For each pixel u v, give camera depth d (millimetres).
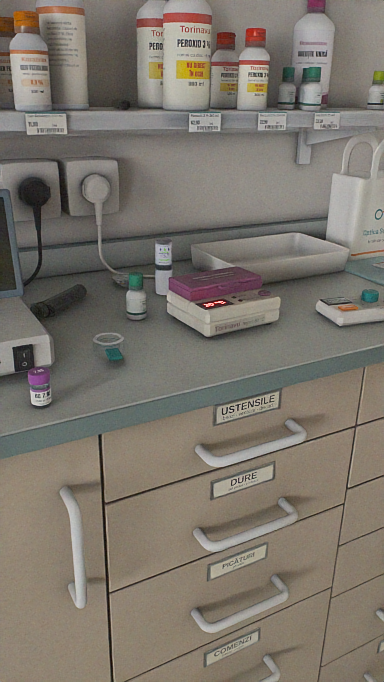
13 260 685
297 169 1144
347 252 1012
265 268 937
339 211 1094
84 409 579
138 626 743
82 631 700
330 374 711
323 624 949
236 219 1118
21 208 875
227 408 680
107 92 922
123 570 696
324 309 811
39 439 552
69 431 565
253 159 1089
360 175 1128
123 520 668
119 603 712
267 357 699
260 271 935
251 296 781
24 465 581
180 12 760
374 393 801
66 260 973
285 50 1041
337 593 936
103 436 614
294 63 985
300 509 814
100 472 630
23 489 591
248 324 765
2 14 817
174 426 654
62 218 959
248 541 787
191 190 1052
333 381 753
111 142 953
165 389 620
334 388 758
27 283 901
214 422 679
